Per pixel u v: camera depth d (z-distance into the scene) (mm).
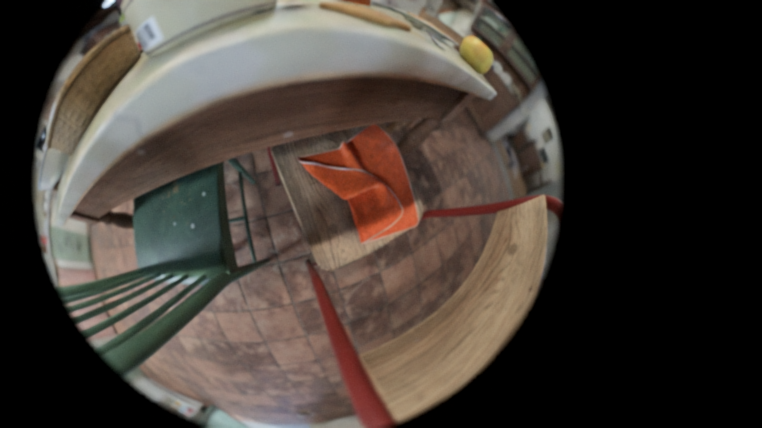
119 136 56
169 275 258
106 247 608
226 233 358
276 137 211
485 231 649
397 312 558
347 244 307
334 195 344
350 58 74
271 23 55
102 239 627
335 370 417
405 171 359
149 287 174
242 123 163
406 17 132
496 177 829
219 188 358
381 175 355
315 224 323
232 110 140
